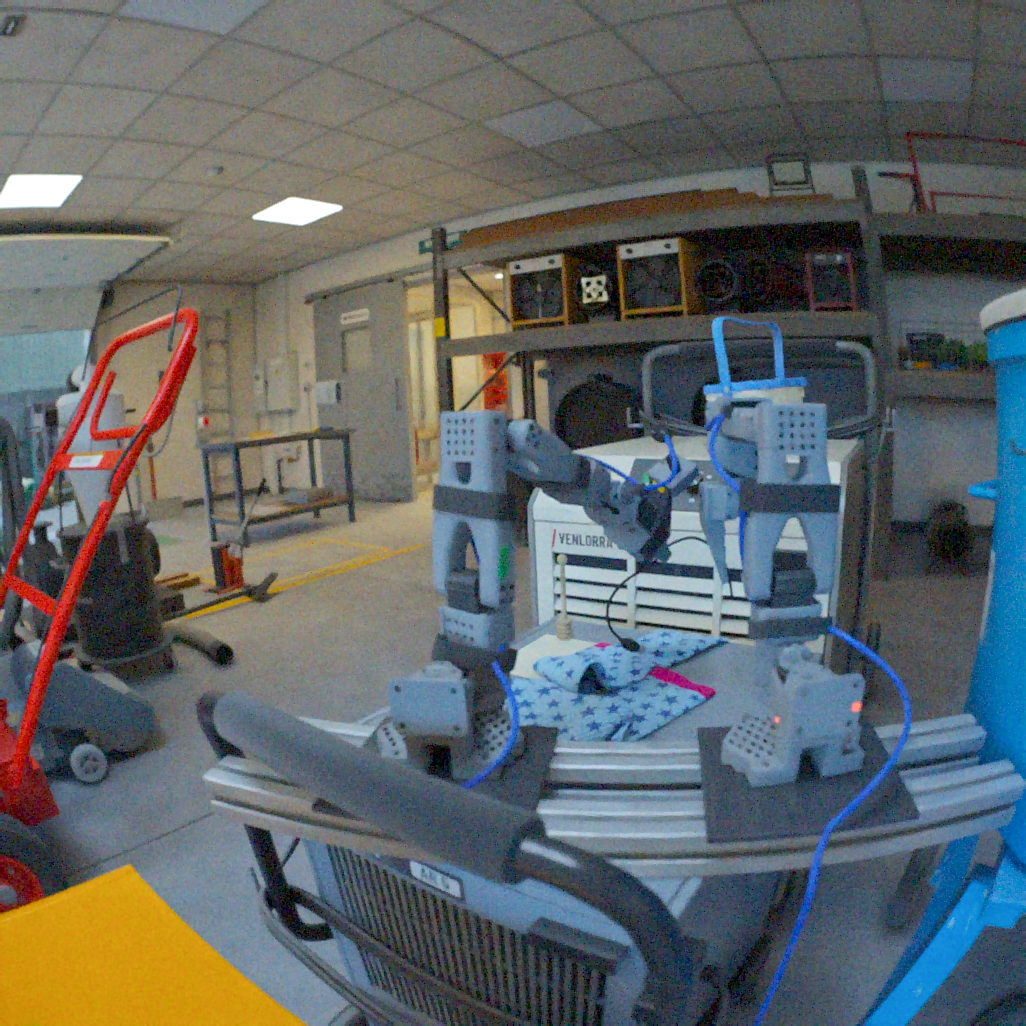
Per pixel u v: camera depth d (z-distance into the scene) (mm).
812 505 422
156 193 3707
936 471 3723
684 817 373
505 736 458
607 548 989
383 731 470
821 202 2794
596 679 676
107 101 2188
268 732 379
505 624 483
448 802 300
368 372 6479
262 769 443
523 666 738
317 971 469
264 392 7426
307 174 4007
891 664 1985
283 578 3730
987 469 3480
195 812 1375
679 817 374
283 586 3550
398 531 5014
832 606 799
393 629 2815
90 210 3630
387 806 311
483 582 467
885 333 2798
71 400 1965
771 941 691
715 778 399
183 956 285
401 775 326
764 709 577
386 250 6192
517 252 3885
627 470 1009
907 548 3494
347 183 4333
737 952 591
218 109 2690
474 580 475
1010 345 371
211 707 433
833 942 831
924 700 1675
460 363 11091
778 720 394
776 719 429
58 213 3457
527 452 481
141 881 353
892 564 3201
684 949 261
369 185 4448
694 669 692
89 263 4517
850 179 3672
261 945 933
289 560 4186
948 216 2393
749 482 434
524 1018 418
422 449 10636
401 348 6178
